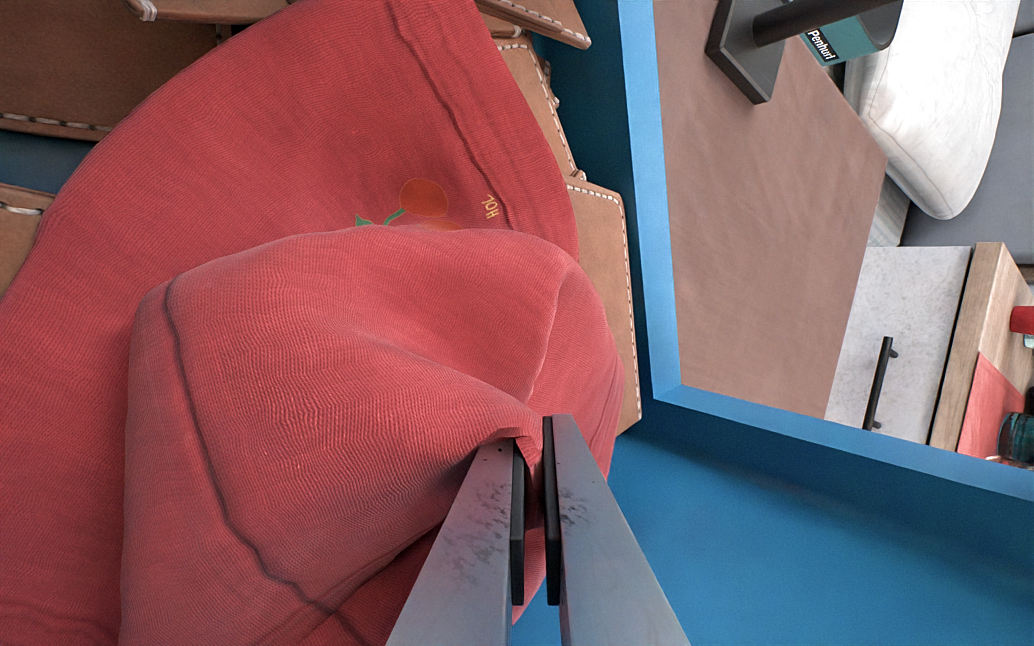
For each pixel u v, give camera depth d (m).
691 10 0.288
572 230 0.146
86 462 0.116
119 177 0.111
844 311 0.449
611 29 0.196
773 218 0.364
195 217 0.120
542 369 0.137
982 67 0.743
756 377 0.375
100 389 0.115
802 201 0.385
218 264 0.099
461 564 0.070
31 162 0.138
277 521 0.091
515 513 0.081
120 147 0.110
